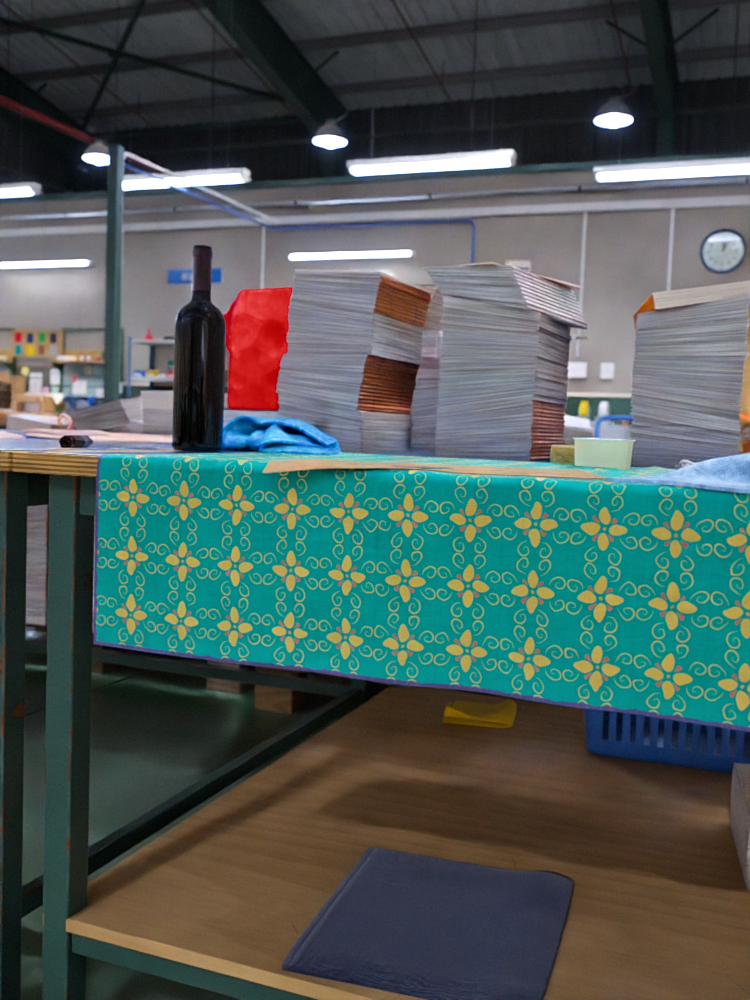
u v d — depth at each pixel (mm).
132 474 1120
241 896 1305
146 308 9753
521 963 1147
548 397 1723
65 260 10076
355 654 1028
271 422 1543
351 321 1732
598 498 931
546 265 8298
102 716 2652
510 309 1632
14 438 1772
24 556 1268
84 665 1229
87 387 10004
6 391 10300
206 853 1430
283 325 2095
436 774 1795
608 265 8114
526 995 1084
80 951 1235
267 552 1063
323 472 1036
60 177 20263
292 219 9085
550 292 1707
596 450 1311
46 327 10205
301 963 1137
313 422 1769
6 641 1247
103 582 1141
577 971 1154
